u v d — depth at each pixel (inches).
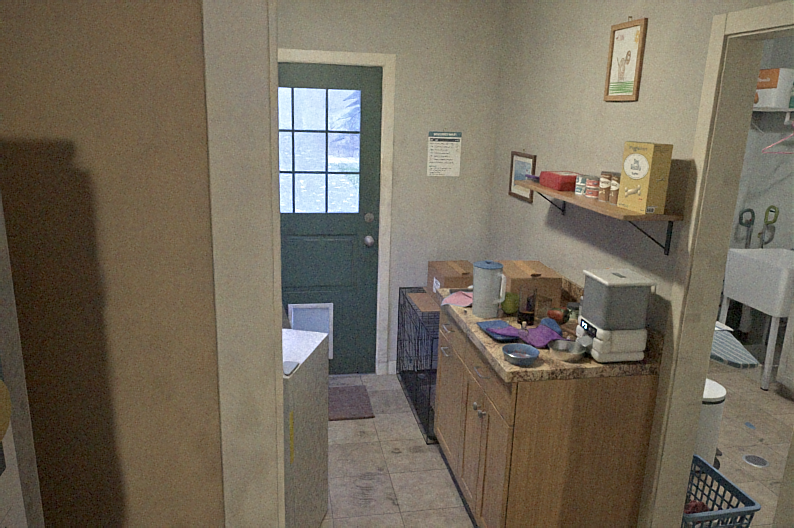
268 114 24.83
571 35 113.16
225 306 26.49
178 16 23.80
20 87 23.41
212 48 23.81
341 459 123.78
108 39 23.55
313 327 197.04
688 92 81.01
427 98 148.01
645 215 80.39
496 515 90.28
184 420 28.03
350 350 160.96
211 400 28.03
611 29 98.23
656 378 87.31
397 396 151.69
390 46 143.36
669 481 89.14
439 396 123.30
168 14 23.72
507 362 85.76
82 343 26.29
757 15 68.43
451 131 151.15
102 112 24.16
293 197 148.56
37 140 23.98
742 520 96.51
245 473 28.67
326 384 100.40
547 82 123.61
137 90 24.19
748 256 164.97
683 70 81.95
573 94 112.75
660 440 87.39
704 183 78.17
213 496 29.27
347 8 139.50
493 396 90.77
